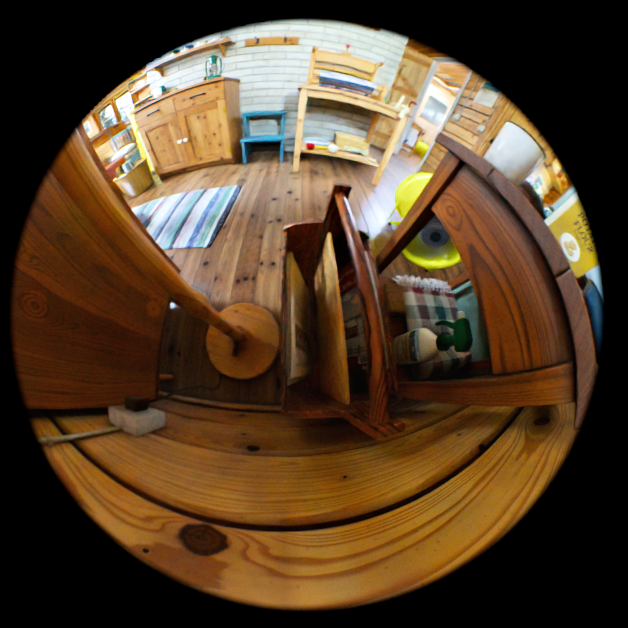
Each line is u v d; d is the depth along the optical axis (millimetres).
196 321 555
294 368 296
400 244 333
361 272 200
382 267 431
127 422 133
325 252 399
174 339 519
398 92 745
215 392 483
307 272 542
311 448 215
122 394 192
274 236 727
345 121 843
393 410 377
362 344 348
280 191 870
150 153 596
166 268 141
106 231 59
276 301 618
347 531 52
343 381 267
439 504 50
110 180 105
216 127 631
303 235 380
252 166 995
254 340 522
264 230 736
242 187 864
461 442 125
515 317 95
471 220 142
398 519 52
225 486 102
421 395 242
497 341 120
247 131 818
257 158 1068
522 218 56
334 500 92
